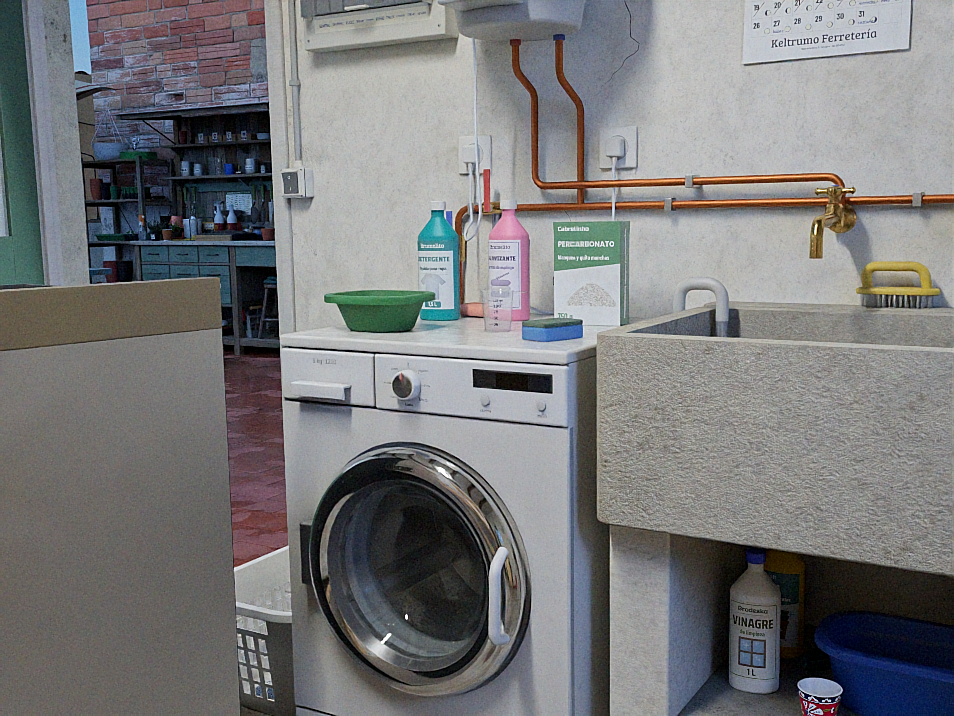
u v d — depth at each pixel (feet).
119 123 30.653
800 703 5.905
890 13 6.278
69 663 5.003
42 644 4.896
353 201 8.485
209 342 5.422
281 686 7.363
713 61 6.862
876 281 6.526
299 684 6.771
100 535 5.063
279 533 11.766
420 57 7.989
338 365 6.254
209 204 29.075
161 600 5.342
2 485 4.694
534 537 5.729
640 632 5.689
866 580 6.795
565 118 7.445
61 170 10.826
